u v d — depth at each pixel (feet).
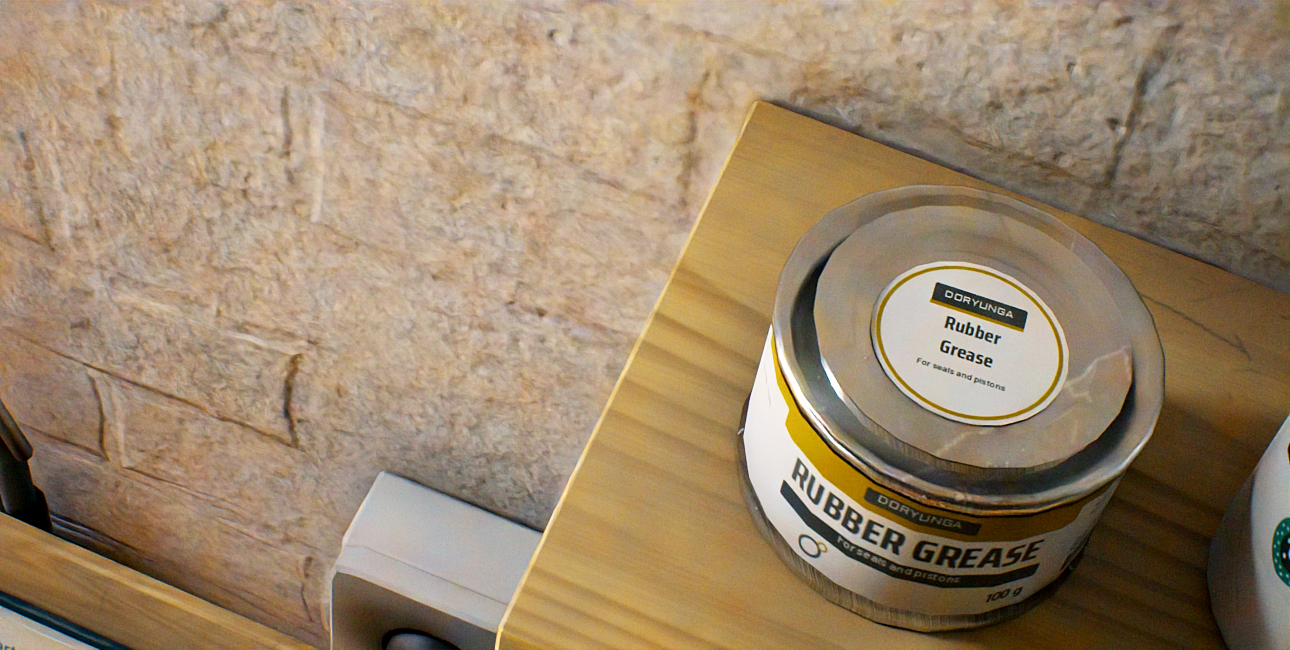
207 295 2.178
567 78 1.723
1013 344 1.314
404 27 1.750
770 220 1.565
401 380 2.160
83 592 2.178
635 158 1.766
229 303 2.174
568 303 1.954
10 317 2.374
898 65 1.575
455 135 1.831
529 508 2.256
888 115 1.619
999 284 1.345
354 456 2.313
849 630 1.343
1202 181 1.547
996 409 1.278
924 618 1.340
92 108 2.004
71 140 2.059
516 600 1.325
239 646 2.146
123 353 2.336
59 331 2.355
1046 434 1.255
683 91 1.684
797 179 1.596
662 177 1.772
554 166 1.813
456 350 2.081
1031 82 1.538
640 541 1.366
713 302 1.506
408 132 1.852
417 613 2.223
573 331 1.984
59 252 2.226
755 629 1.334
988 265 1.356
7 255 2.273
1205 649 1.368
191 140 1.983
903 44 1.558
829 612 1.350
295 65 1.841
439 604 2.199
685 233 1.815
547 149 1.800
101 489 2.616
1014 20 1.500
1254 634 1.325
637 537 1.368
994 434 1.266
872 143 1.633
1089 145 1.563
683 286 1.512
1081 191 1.602
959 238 1.355
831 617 1.347
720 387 1.457
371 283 2.049
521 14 1.686
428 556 2.235
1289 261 1.574
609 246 1.868
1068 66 1.513
